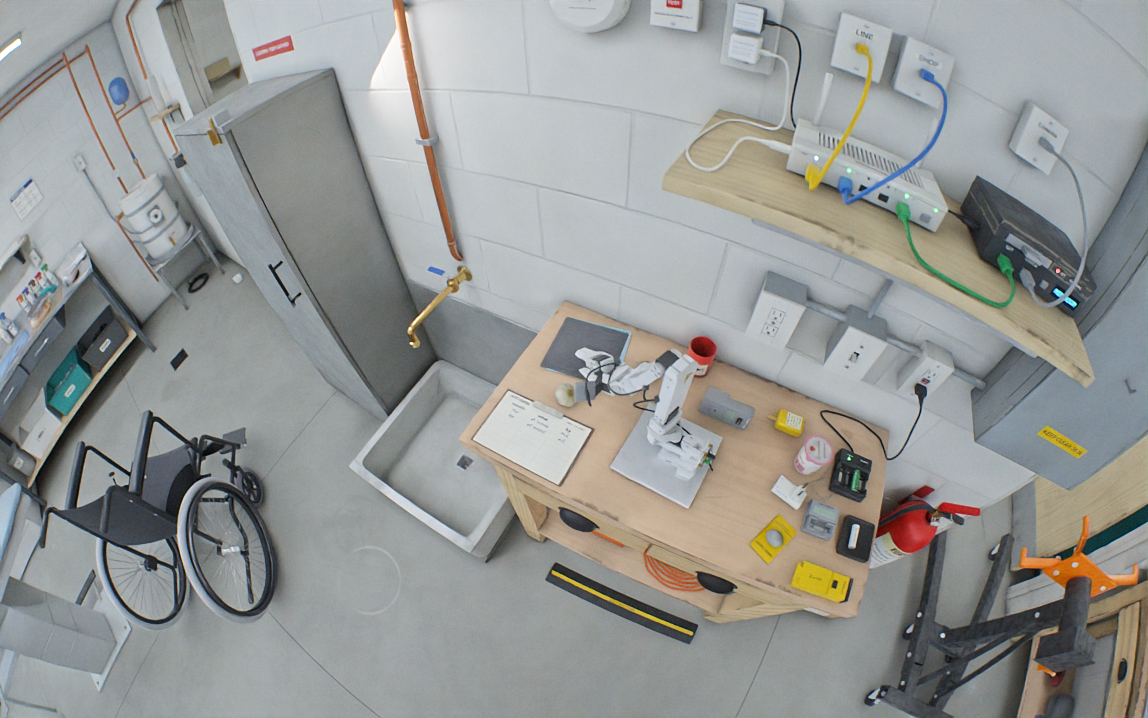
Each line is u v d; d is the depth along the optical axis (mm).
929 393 629
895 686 1001
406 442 1708
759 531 701
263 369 2096
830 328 726
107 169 1674
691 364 618
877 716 939
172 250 2201
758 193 387
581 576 1451
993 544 1270
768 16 376
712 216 700
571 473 794
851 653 1142
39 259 1314
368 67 779
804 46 410
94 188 1614
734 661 1206
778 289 685
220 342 2248
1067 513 908
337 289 1172
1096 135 195
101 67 1211
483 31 612
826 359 715
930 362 588
